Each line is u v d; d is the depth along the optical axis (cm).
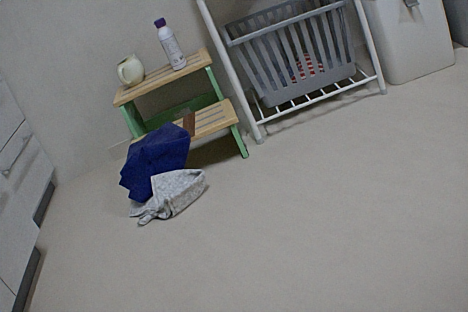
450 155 94.2
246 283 88.2
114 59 150.5
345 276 79.2
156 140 129.9
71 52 147.3
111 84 154.7
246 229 103.2
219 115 129.4
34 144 156.6
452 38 142.9
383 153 106.1
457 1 125.5
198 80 157.4
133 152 130.6
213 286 91.1
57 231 139.0
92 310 98.2
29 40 142.8
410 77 130.2
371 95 133.2
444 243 74.4
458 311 60.8
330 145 118.9
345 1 117.9
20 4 135.8
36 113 156.5
